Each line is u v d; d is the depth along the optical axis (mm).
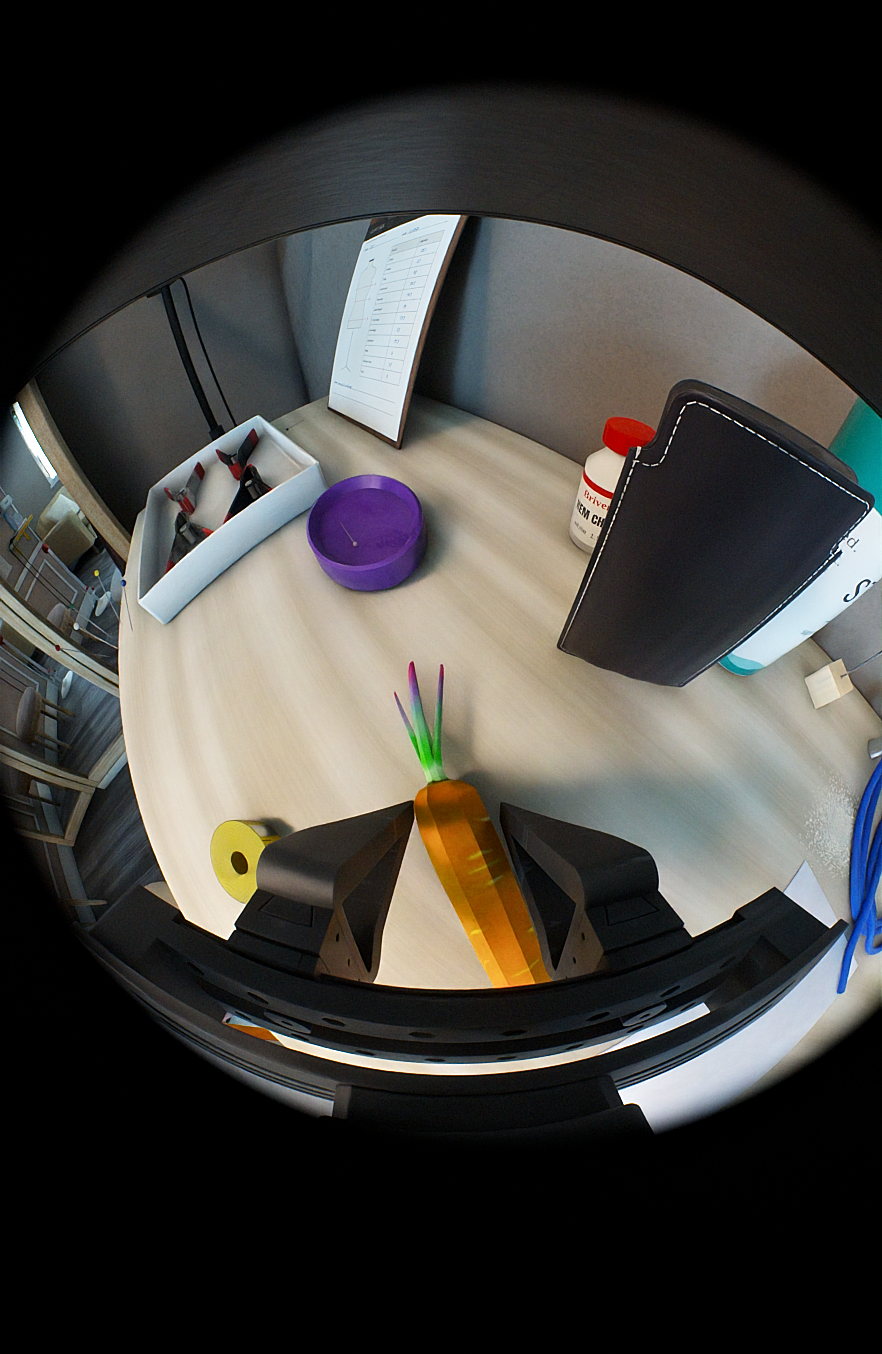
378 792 124
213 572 177
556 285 159
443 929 91
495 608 181
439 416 321
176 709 126
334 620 171
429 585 188
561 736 144
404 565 175
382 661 160
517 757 138
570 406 240
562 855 62
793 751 136
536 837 77
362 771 128
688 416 54
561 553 208
